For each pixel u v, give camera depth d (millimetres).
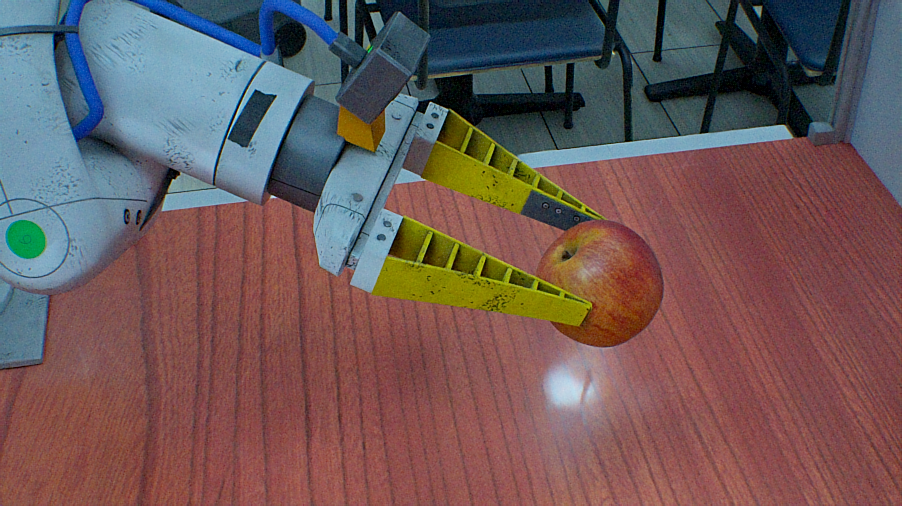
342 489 913
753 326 1049
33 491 913
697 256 1124
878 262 1115
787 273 1104
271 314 1067
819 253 1126
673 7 3403
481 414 972
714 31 3294
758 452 937
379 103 645
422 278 652
